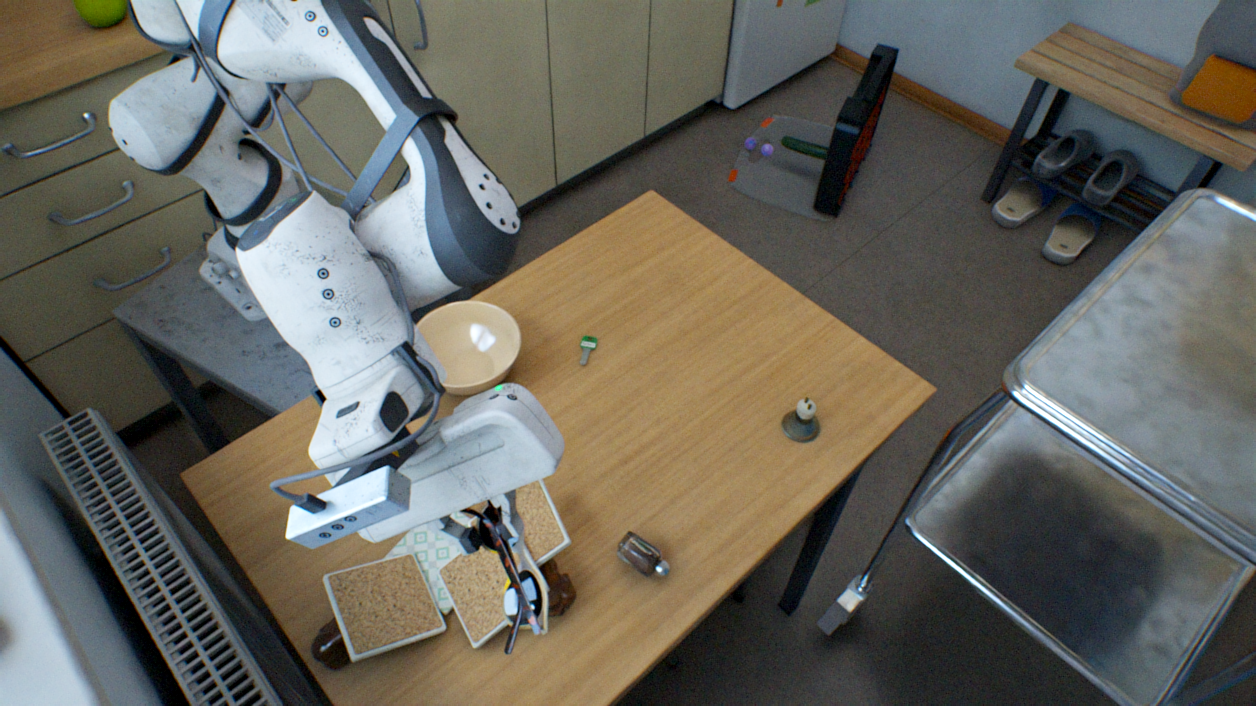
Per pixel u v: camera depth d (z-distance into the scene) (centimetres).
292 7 63.3
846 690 156.6
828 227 240.3
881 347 211.4
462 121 195.5
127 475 101.1
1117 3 222.3
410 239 64.2
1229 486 97.9
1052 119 244.6
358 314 60.3
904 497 183.5
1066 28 227.5
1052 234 235.0
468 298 140.4
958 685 157.6
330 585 85.0
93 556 106.5
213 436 150.4
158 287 127.9
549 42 200.0
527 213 242.1
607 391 108.0
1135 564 133.5
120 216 151.3
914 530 135.7
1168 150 232.2
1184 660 122.9
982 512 139.1
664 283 120.8
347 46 63.5
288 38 63.6
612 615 88.8
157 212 155.9
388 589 86.9
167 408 193.1
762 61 264.8
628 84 230.0
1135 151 239.1
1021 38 246.5
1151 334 113.2
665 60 235.1
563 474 99.9
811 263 230.6
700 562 92.9
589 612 89.0
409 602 86.7
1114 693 119.5
